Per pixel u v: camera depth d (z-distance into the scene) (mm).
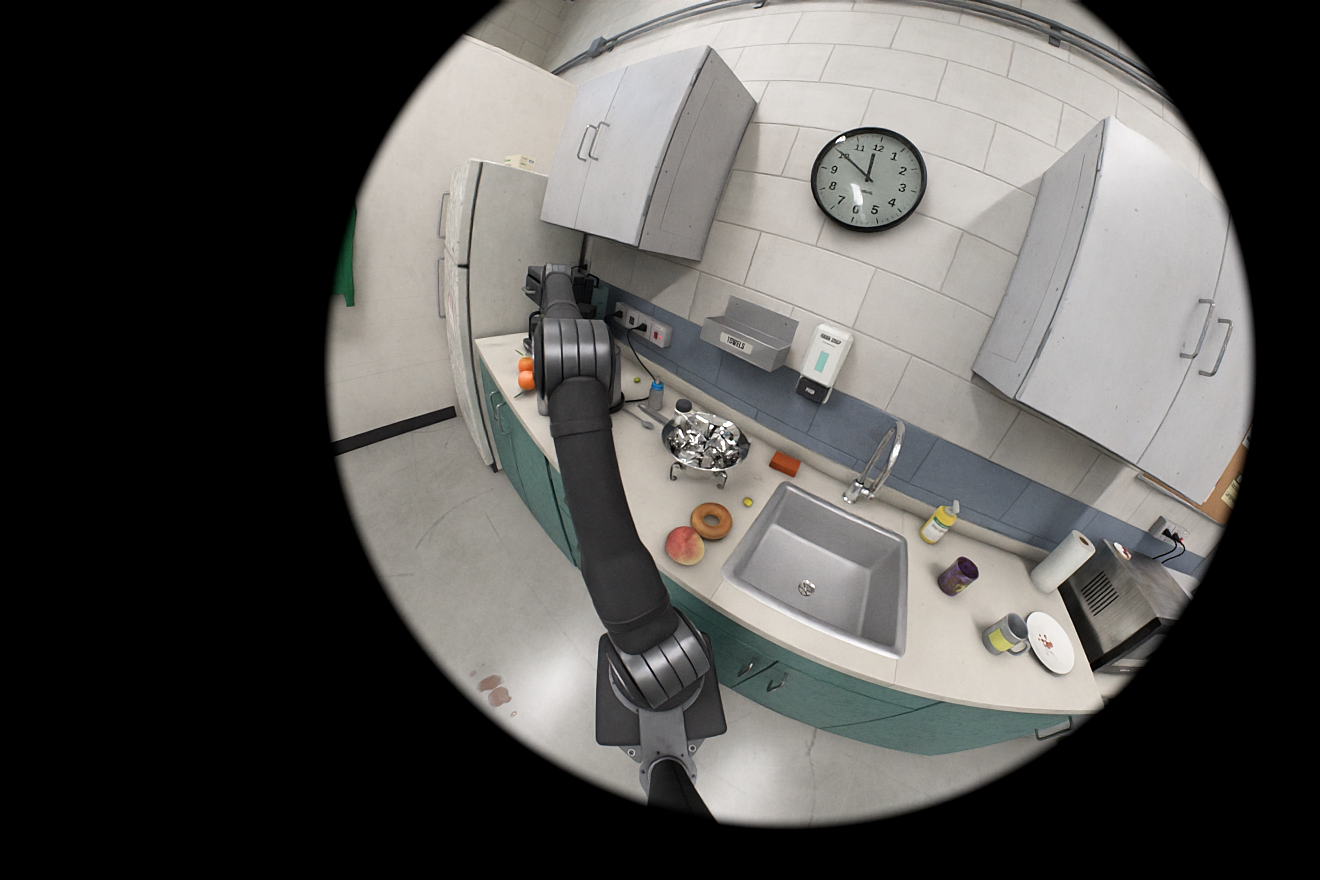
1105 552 486
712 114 624
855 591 676
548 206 804
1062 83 377
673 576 436
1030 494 688
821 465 922
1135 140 200
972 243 637
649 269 1049
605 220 680
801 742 503
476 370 835
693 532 482
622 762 279
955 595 534
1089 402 353
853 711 413
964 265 659
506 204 707
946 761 389
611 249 1119
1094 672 260
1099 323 324
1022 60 404
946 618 464
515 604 588
